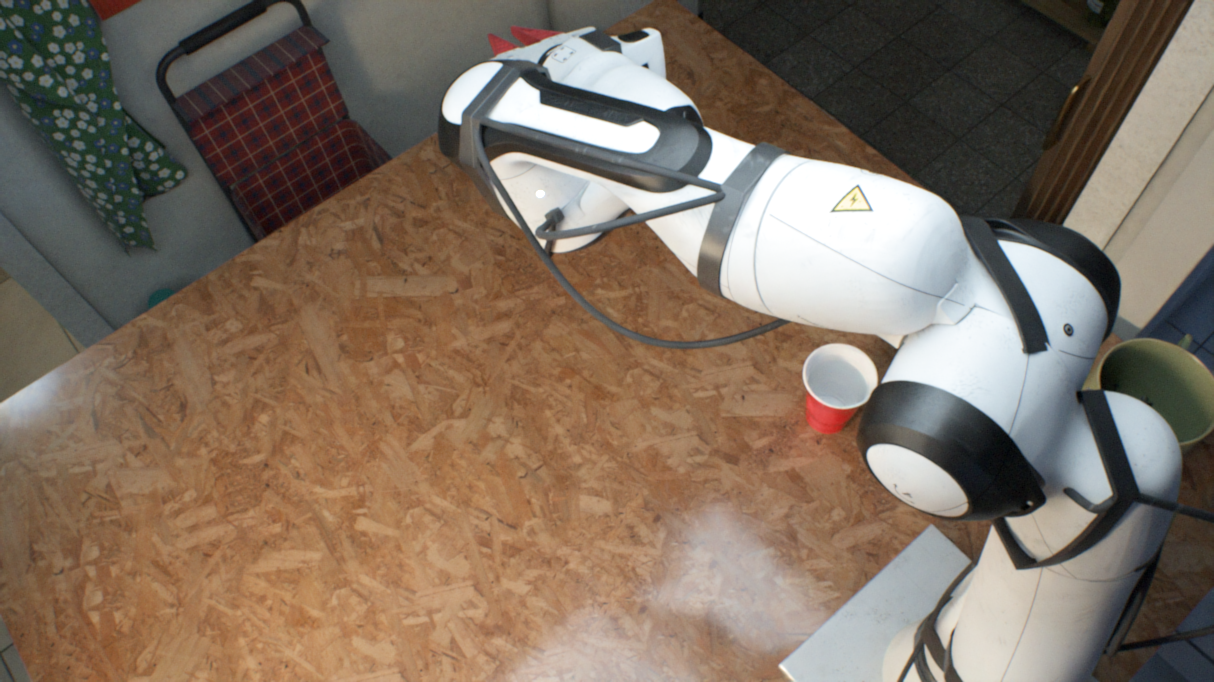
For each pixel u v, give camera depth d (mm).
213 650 1187
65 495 1302
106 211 1804
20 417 1367
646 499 1261
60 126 1613
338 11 1966
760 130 1575
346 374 1378
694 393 1337
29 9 1449
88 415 1364
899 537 1219
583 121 671
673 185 628
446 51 2249
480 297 1434
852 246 566
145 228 1873
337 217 1525
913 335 605
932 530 1206
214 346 1413
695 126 637
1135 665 1126
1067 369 568
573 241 807
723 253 626
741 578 1202
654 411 1326
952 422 543
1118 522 585
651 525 1243
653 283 1433
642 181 635
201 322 1435
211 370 1392
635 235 1479
